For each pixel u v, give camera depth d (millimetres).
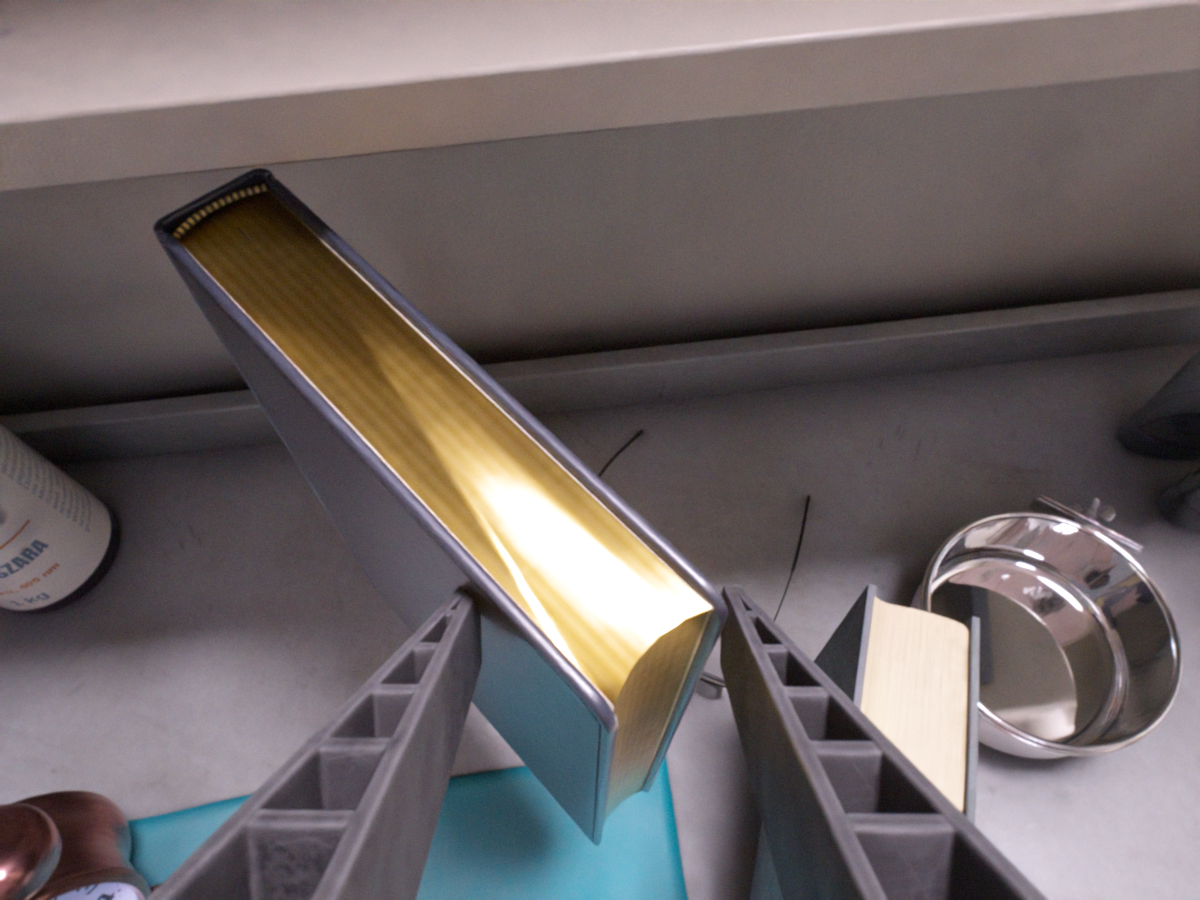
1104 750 426
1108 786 469
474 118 167
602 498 158
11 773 498
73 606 551
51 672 529
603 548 154
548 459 164
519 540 155
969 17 160
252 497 588
